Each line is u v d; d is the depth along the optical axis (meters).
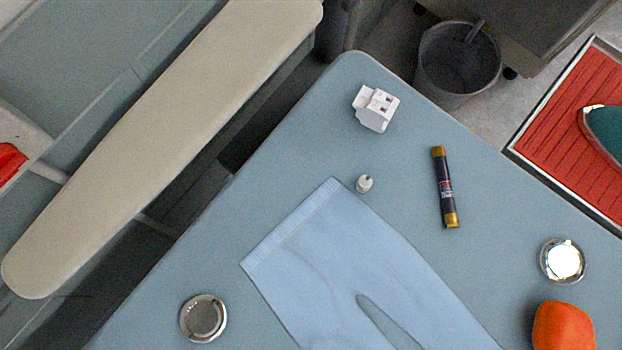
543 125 0.851
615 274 0.775
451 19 1.577
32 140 0.542
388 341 0.743
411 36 1.832
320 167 0.805
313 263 0.767
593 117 0.825
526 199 0.799
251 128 1.048
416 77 1.676
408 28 1.839
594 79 0.872
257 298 0.756
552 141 0.847
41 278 0.616
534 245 0.783
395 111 0.829
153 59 0.754
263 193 0.793
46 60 0.574
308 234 0.777
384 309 0.754
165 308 0.751
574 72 0.877
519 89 1.792
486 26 1.624
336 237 0.777
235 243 0.775
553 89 0.856
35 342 1.111
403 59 1.811
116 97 0.739
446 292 0.761
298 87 1.072
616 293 0.768
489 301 0.762
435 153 0.796
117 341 0.739
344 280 0.762
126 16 0.639
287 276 0.761
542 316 0.712
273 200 0.791
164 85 0.677
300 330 0.745
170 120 0.665
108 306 1.375
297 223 0.780
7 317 0.922
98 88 0.689
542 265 0.767
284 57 0.704
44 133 0.557
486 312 0.758
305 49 1.324
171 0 0.694
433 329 0.747
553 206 0.797
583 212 0.833
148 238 1.275
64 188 0.644
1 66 0.528
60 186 0.773
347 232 0.779
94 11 0.587
